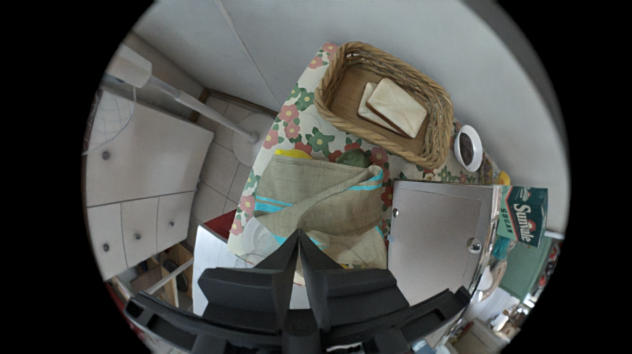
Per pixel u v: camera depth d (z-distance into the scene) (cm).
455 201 10.7
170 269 75.8
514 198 10.5
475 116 19.2
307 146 21.2
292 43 24.7
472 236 8.3
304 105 20.9
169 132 45.4
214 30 21.7
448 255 10.6
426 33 11.7
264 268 5.8
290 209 15.6
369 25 15.0
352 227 16.0
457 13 6.4
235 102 89.7
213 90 80.9
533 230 7.3
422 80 17.2
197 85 72.3
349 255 22.0
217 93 85.4
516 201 9.9
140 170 34.5
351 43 15.6
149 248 43.7
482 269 7.1
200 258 26.1
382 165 21.9
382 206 22.1
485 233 7.1
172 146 50.4
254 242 20.1
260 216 16.3
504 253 22.4
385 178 22.0
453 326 7.3
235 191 92.4
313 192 16.4
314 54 26.7
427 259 13.4
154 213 47.2
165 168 49.9
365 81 20.2
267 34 22.9
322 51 20.7
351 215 16.3
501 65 7.7
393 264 20.2
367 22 14.6
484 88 12.9
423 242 14.5
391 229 21.9
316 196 15.7
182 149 58.1
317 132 21.2
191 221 90.6
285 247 8.1
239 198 92.8
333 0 12.3
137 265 48.9
